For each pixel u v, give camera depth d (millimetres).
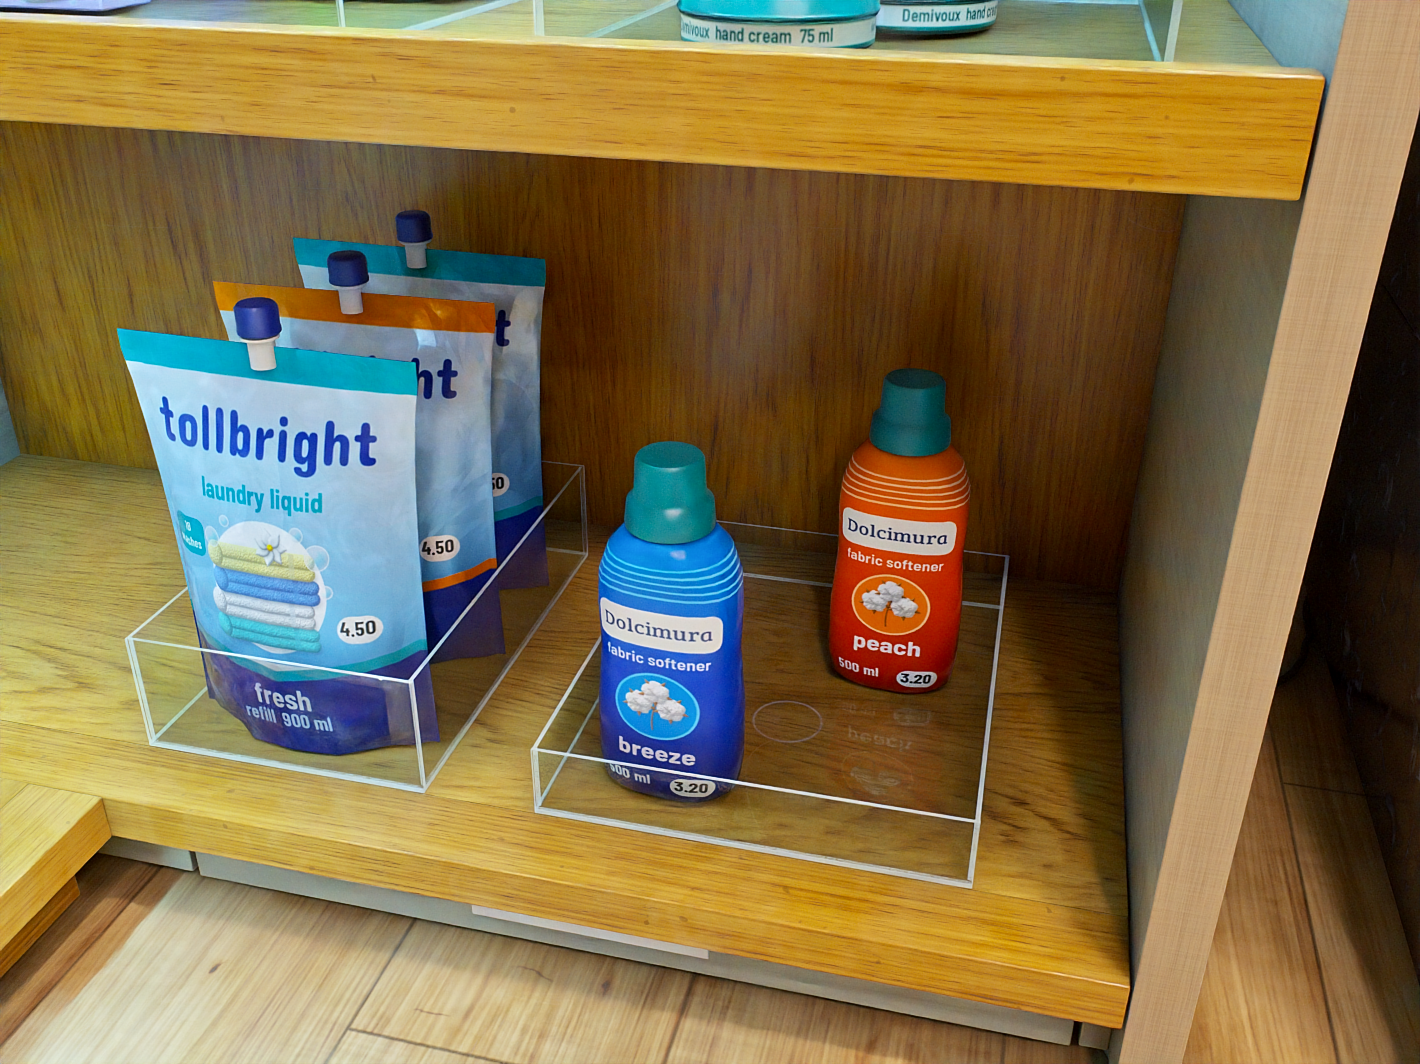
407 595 770
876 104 493
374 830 753
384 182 993
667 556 693
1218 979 785
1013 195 885
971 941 681
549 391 1039
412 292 897
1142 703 763
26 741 825
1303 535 528
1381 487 941
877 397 975
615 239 968
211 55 549
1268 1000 771
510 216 980
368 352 810
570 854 737
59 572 1011
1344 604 1002
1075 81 472
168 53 553
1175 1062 669
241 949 802
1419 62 444
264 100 552
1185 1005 651
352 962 793
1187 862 613
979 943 680
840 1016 759
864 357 963
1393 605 879
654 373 1010
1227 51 583
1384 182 463
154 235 1063
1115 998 660
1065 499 975
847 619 856
